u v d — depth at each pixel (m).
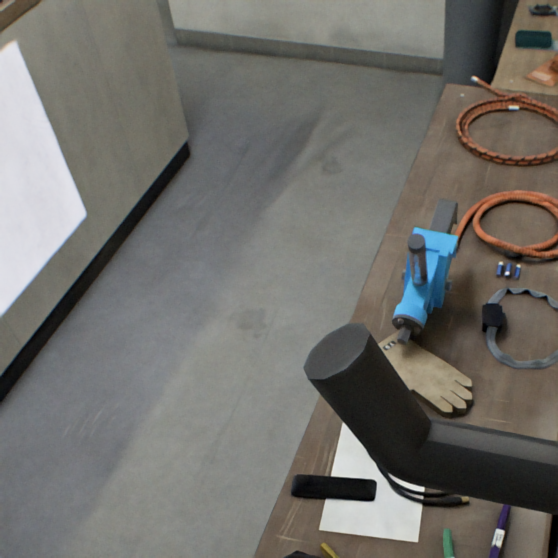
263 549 1.081
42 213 2.228
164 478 2.063
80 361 2.352
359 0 3.384
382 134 3.229
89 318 2.479
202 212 2.862
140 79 2.603
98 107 2.395
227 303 2.527
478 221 1.566
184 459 2.105
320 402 1.263
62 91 2.204
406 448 0.157
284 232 2.781
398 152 3.136
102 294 2.557
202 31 3.703
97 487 2.044
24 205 2.141
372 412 0.149
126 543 1.931
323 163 3.082
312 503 1.132
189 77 3.562
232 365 2.341
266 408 2.227
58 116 2.209
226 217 2.841
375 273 1.480
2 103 1.974
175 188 2.966
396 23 3.426
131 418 2.202
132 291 2.567
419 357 1.307
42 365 2.341
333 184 2.984
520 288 1.448
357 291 2.567
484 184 1.680
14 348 2.227
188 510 1.996
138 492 2.033
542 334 1.369
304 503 1.132
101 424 2.187
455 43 3.143
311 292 2.564
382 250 1.527
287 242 2.742
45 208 2.237
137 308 2.511
